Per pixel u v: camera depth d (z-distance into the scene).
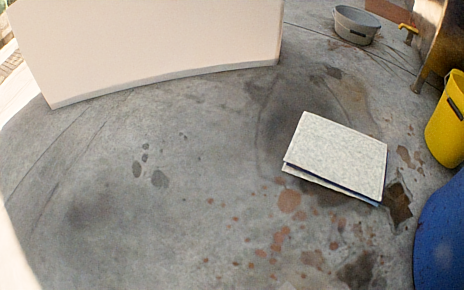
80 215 0.518
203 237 0.498
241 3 0.633
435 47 0.590
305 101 0.737
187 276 0.446
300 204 0.538
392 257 0.438
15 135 0.691
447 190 0.398
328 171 0.554
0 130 0.717
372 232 0.483
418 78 0.741
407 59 0.951
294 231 0.501
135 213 0.529
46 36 0.526
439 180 0.546
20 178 0.574
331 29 1.065
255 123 0.684
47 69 0.619
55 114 0.742
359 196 0.524
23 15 0.424
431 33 0.594
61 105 0.758
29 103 0.804
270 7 0.658
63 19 0.510
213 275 0.448
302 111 0.711
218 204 0.544
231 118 0.697
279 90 0.767
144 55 0.708
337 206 0.530
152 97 0.761
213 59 0.783
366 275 0.422
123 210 0.532
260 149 0.632
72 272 0.426
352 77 0.821
